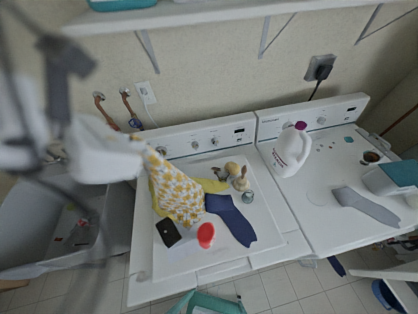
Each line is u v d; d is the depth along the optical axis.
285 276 1.219
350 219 0.604
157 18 0.343
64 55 0.141
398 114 1.104
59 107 0.191
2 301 1.199
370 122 1.287
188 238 0.568
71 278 1.270
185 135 0.731
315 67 0.770
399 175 0.585
